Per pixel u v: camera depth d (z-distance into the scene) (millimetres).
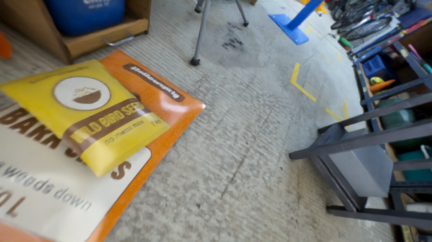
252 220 576
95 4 511
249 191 625
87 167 344
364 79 1969
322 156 710
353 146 581
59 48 472
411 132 457
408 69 2061
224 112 759
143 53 700
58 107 303
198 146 614
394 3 2644
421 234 856
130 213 429
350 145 587
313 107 1204
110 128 328
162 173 511
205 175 573
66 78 334
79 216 315
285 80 1198
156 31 803
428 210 868
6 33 492
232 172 629
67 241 307
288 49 1522
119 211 370
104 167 320
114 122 336
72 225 310
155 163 450
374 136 524
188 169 555
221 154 644
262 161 726
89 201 325
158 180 497
